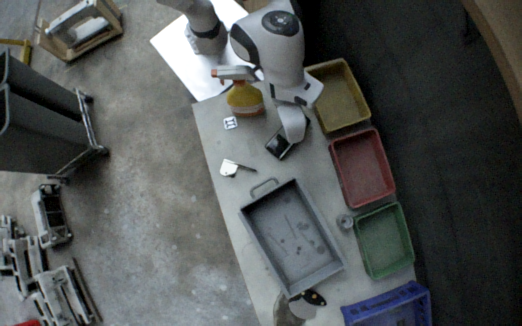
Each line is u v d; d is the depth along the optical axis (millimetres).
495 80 276
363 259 686
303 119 540
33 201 1529
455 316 498
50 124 1105
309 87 506
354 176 735
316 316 693
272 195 748
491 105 302
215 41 913
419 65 466
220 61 968
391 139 709
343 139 709
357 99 742
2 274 1327
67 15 1403
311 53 1177
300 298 705
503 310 302
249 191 716
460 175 435
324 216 732
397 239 700
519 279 267
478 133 353
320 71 755
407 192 695
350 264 707
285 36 390
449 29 335
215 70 527
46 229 1524
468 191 417
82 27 1659
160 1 659
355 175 735
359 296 691
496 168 324
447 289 540
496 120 300
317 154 756
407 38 468
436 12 347
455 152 435
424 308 588
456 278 494
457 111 396
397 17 468
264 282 720
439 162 502
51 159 1257
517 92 138
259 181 758
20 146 950
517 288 269
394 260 692
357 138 748
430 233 605
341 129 759
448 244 521
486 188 359
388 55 570
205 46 928
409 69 507
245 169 766
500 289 322
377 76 666
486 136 334
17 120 850
